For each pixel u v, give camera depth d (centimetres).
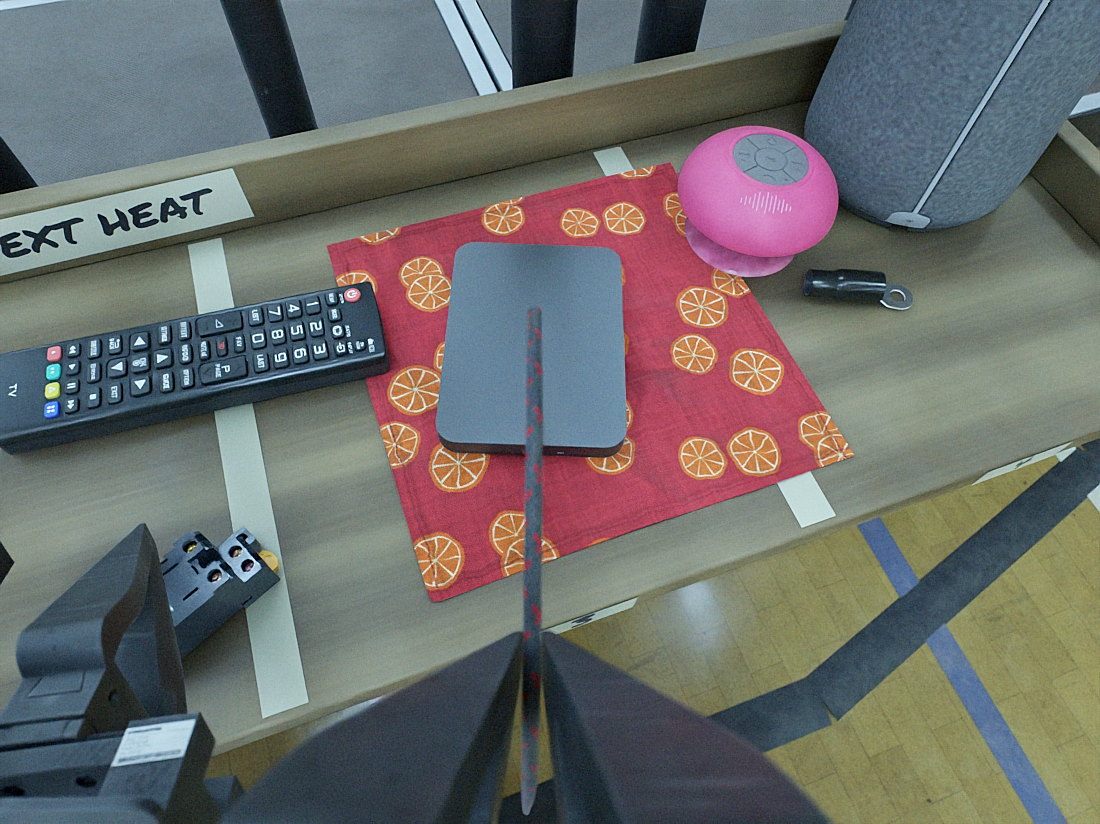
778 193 36.1
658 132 45.7
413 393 36.0
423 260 40.2
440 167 42.1
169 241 40.0
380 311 38.4
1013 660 124.9
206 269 39.5
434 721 9.1
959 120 35.2
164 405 33.5
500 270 38.2
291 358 34.6
